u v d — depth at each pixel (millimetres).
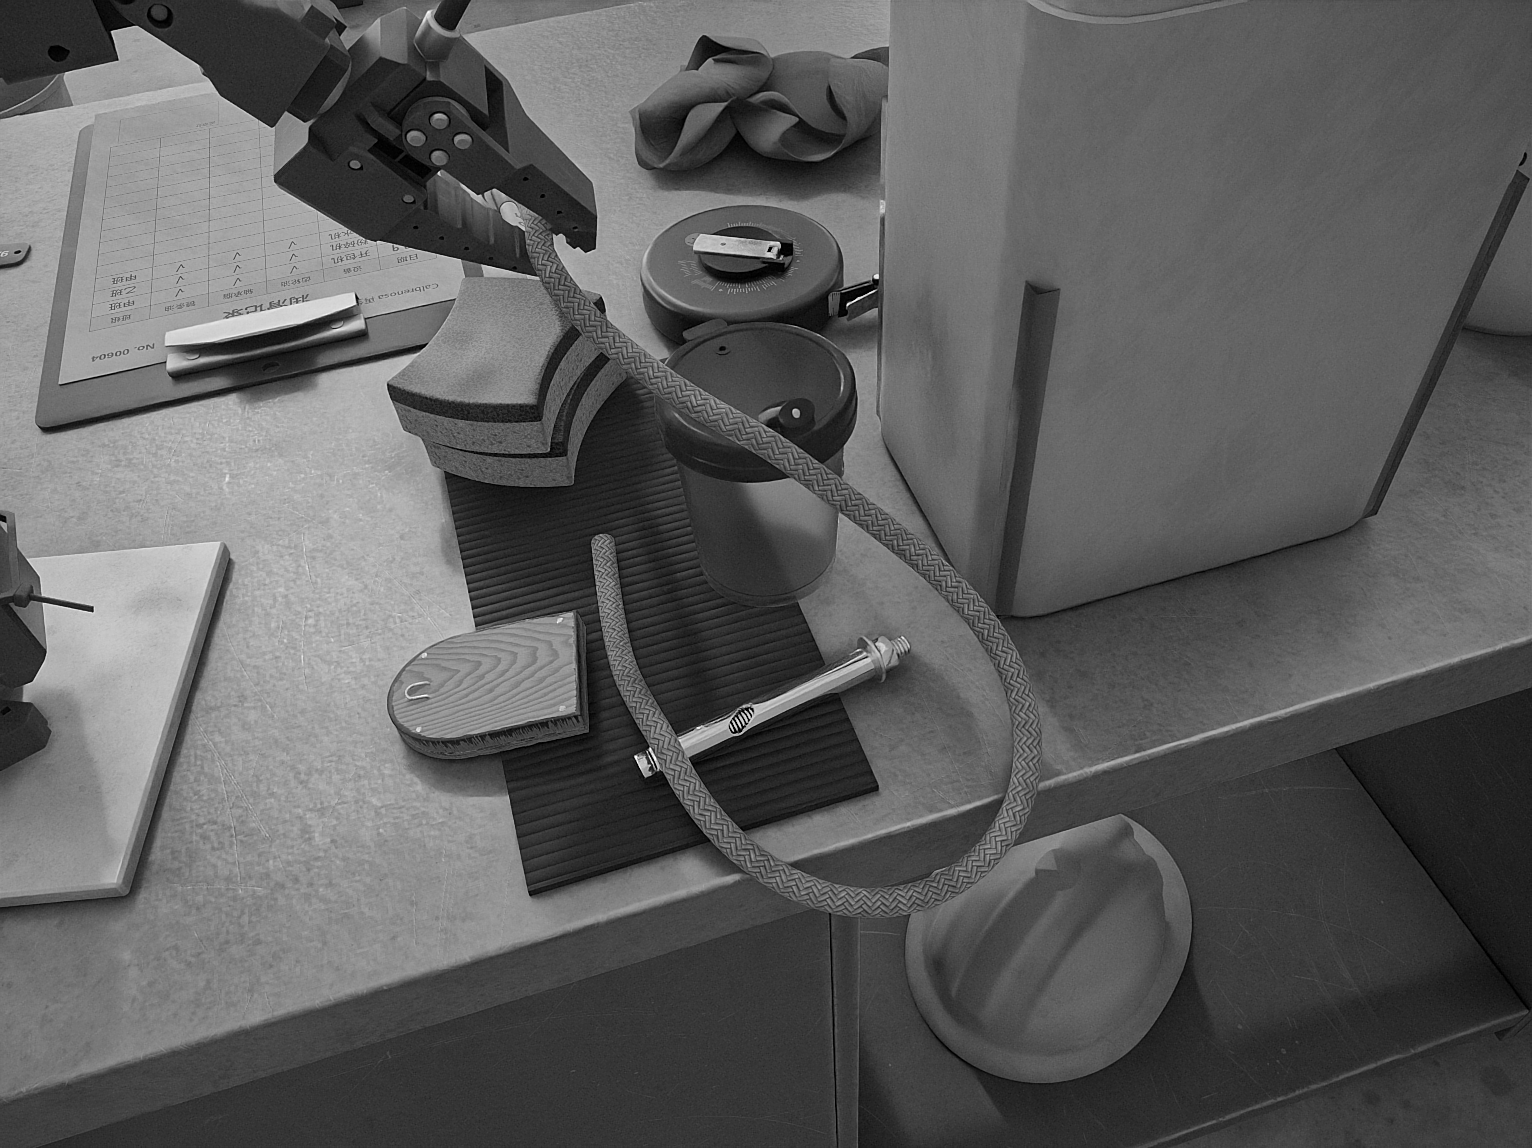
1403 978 1051
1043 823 458
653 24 863
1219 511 469
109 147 781
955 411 453
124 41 2879
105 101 831
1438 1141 1140
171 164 762
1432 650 468
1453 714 1028
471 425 515
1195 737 449
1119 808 468
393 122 377
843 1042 615
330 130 378
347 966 407
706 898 423
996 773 443
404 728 455
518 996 435
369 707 478
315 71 363
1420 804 1101
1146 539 468
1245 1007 1042
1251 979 1058
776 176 721
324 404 603
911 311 472
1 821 442
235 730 474
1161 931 1009
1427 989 1044
